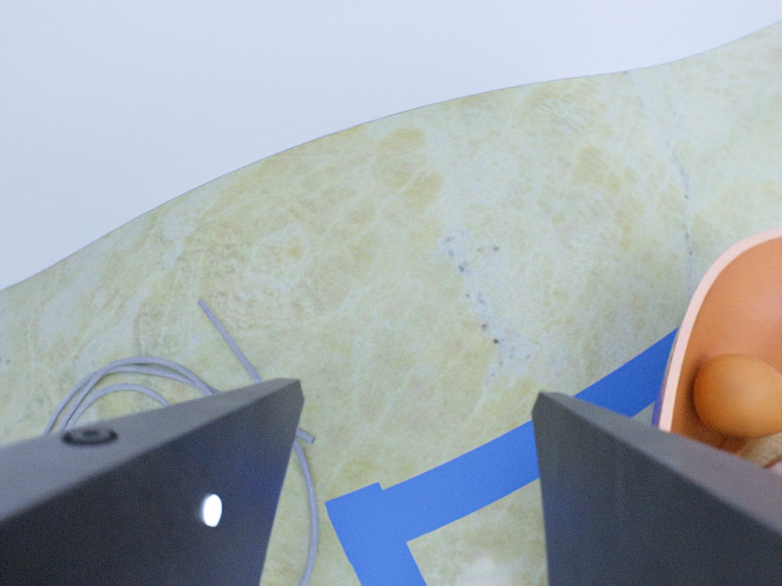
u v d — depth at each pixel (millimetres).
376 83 322
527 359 259
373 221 310
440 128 352
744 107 369
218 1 204
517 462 232
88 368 271
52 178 250
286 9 229
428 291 283
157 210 332
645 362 252
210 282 296
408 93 345
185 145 294
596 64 379
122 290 299
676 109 370
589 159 332
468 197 316
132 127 253
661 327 262
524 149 338
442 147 341
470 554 210
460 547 213
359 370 262
